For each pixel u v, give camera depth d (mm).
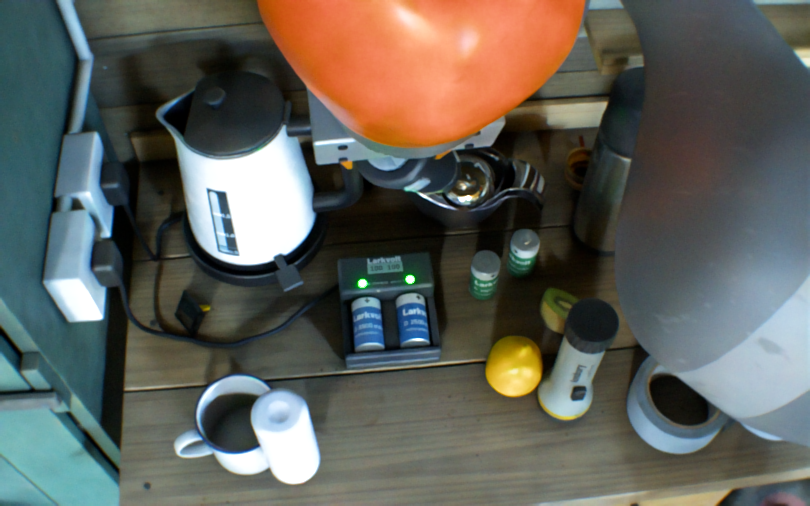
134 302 1055
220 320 1043
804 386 327
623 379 1004
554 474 945
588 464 951
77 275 840
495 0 296
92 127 1057
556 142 1187
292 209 1011
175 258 1093
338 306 1054
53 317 866
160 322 1041
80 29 961
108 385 1038
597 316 835
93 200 907
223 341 1028
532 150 1179
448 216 1078
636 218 364
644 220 356
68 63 972
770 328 320
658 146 360
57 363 865
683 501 1042
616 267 388
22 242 797
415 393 995
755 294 317
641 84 889
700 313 331
